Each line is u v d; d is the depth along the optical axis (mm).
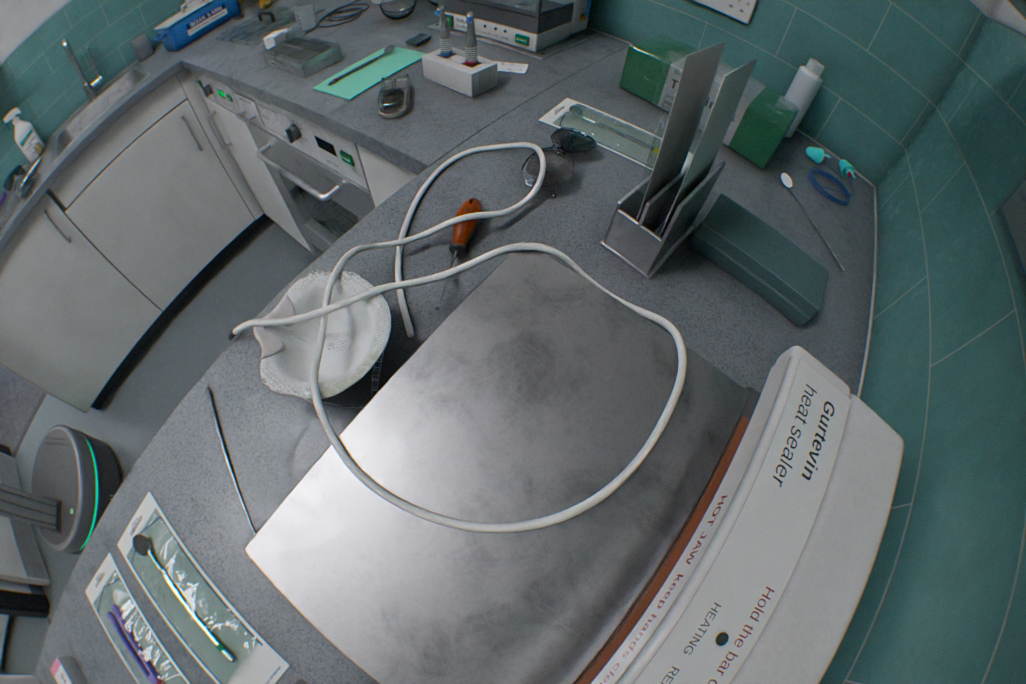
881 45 369
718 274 432
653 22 643
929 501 182
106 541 245
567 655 221
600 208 465
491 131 524
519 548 255
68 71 587
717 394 312
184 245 1220
